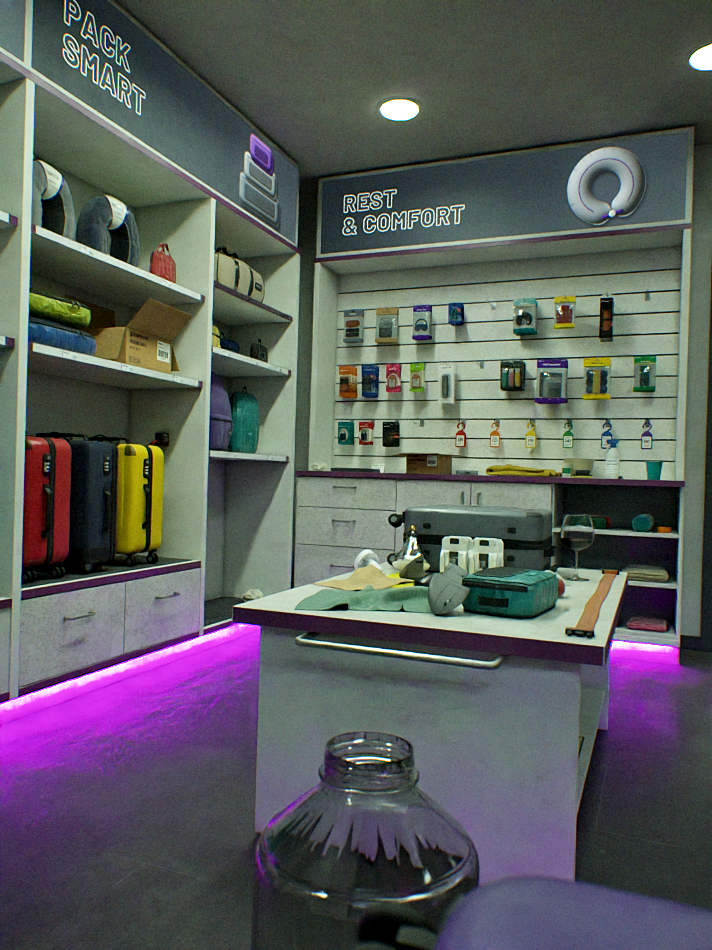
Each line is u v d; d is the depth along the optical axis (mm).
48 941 1363
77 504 2845
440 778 1606
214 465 4334
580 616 1743
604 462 4096
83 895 1512
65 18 2607
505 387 4191
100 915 1446
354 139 3996
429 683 1617
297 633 1739
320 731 1715
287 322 4299
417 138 3962
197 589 3434
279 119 3795
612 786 2133
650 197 3771
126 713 2648
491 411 4337
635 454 4036
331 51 3172
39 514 2618
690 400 3952
